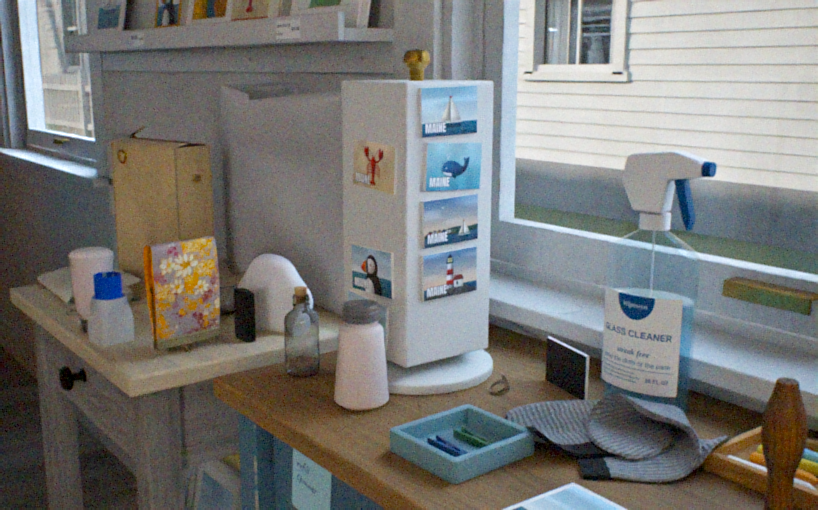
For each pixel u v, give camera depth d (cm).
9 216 342.3
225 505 194.1
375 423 88.3
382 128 93.7
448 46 125.5
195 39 165.2
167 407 107.4
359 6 133.2
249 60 169.1
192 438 111.0
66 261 288.6
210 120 190.0
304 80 157.5
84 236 270.1
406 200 92.1
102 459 266.2
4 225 350.6
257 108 128.0
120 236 147.8
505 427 82.9
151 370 103.9
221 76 183.3
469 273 98.5
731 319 101.0
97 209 257.2
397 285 95.1
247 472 101.9
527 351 110.5
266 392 96.8
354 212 100.0
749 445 81.2
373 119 94.8
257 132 132.4
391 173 92.8
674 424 80.4
